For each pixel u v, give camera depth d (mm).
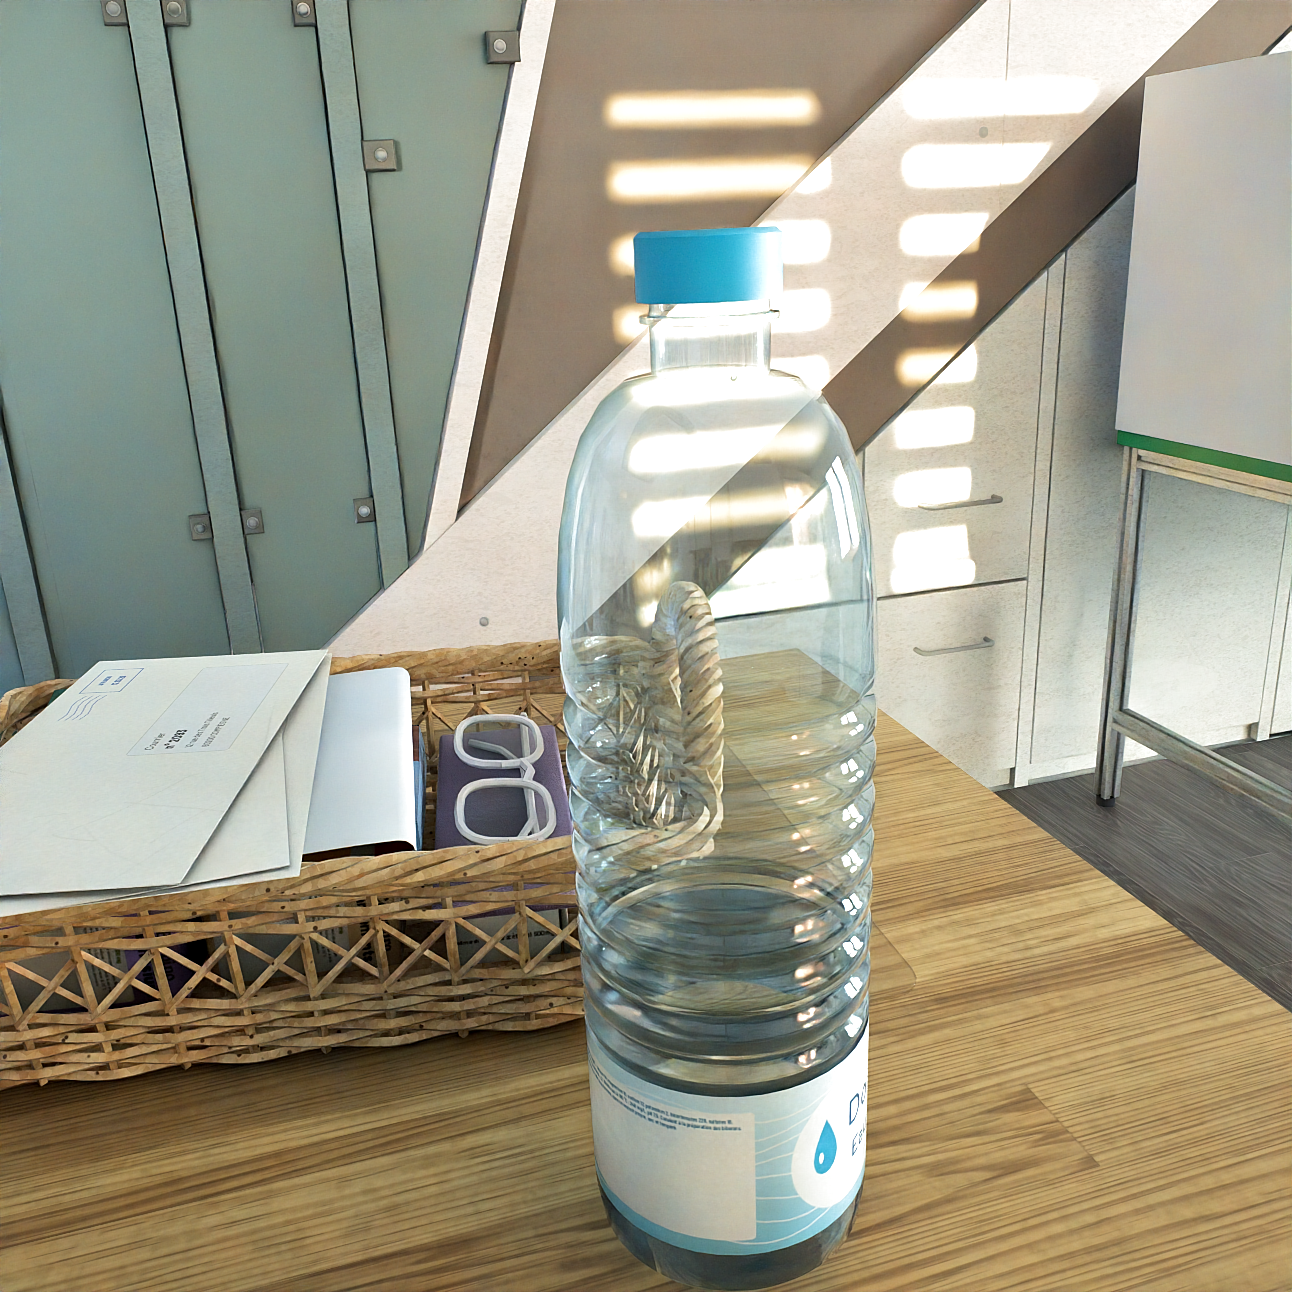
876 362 2194
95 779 449
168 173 1764
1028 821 575
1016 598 2438
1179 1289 324
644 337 2049
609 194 1992
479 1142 387
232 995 455
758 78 2006
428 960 474
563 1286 333
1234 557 2573
